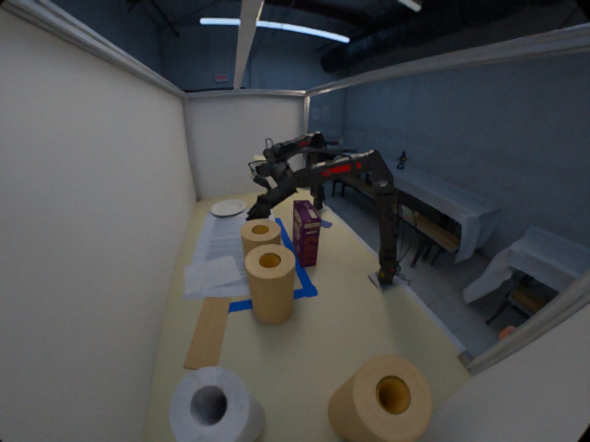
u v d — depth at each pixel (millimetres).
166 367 340
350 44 2400
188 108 940
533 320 197
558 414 63
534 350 166
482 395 178
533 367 135
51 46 137
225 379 185
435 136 2204
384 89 2891
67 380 135
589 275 132
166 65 2675
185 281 601
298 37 3088
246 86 3411
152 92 500
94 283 232
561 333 139
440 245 1333
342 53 2673
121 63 293
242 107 1047
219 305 524
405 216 1714
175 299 529
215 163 1178
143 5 1606
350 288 603
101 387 178
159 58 2506
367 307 530
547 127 954
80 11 797
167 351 376
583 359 80
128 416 202
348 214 2666
